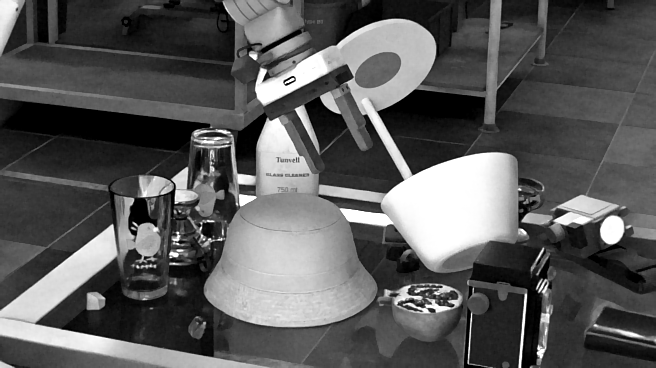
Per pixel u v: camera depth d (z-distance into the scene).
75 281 2.020
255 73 1.778
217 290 1.957
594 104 6.238
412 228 2.011
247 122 5.370
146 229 1.924
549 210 5.033
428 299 1.862
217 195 2.154
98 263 2.081
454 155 5.560
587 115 6.085
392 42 2.172
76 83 5.674
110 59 6.011
